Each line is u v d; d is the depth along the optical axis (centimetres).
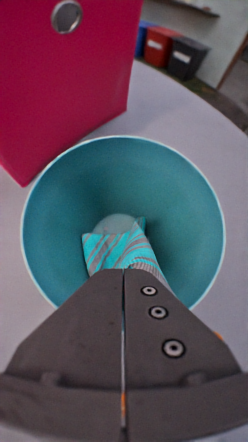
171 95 36.8
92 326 5.5
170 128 33.1
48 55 12.0
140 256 11.3
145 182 22.1
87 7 9.1
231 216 29.2
